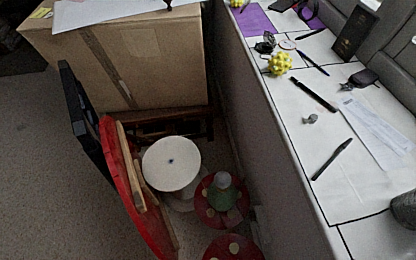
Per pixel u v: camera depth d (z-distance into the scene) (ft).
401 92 1.458
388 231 0.995
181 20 2.113
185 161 2.786
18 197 4.029
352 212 1.050
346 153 1.252
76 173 4.282
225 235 2.583
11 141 4.851
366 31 1.491
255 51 1.908
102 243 3.485
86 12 2.205
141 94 3.132
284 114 1.453
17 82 6.151
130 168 2.181
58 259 3.372
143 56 2.489
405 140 1.282
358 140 1.297
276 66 1.564
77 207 3.864
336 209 1.064
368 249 0.955
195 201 2.955
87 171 4.299
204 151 4.462
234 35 2.671
